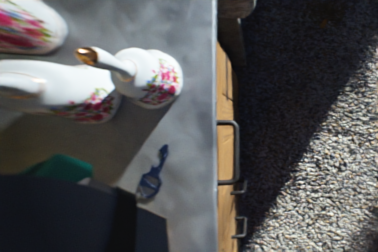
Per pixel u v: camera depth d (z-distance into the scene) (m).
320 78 1.224
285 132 1.196
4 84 0.214
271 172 1.188
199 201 0.312
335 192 1.230
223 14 0.544
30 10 0.272
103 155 0.295
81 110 0.252
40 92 0.226
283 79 1.196
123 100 0.299
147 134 0.303
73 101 0.238
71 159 0.134
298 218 1.204
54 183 0.081
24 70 0.228
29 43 0.275
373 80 1.268
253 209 1.172
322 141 1.223
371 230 1.261
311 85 1.216
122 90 0.241
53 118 0.288
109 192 0.095
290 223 1.214
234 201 0.815
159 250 0.096
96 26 0.295
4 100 0.227
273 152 1.203
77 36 0.292
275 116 1.188
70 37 0.291
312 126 1.214
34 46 0.278
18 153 0.285
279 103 1.195
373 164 1.261
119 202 0.093
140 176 0.302
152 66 0.248
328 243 1.223
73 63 0.291
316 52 1.237
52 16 0.284
